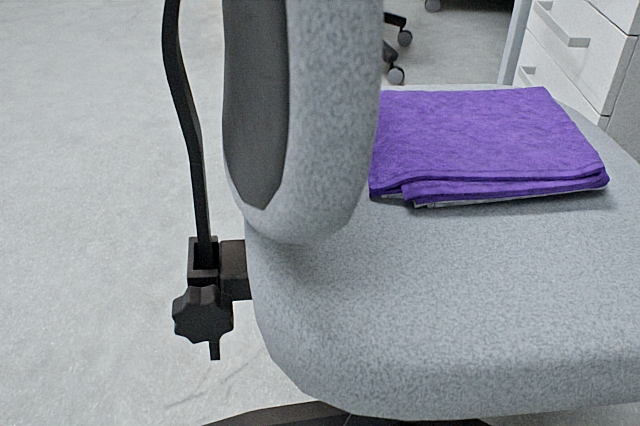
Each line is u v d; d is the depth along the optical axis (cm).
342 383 42.1
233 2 37.6
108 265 118.4
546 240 52.2
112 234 126.2
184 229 128.3
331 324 42.8
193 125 49.8
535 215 55.3
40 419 90.4
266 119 35.4
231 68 42.4
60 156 150.2
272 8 30.6
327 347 41.8
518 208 56.3
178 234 126.9
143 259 120.1
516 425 92.2
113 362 99.4
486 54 214.1
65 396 93.8
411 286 46.7
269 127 35.3
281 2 29.5
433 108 65.0
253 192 40.1
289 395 95.2
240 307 110.4
